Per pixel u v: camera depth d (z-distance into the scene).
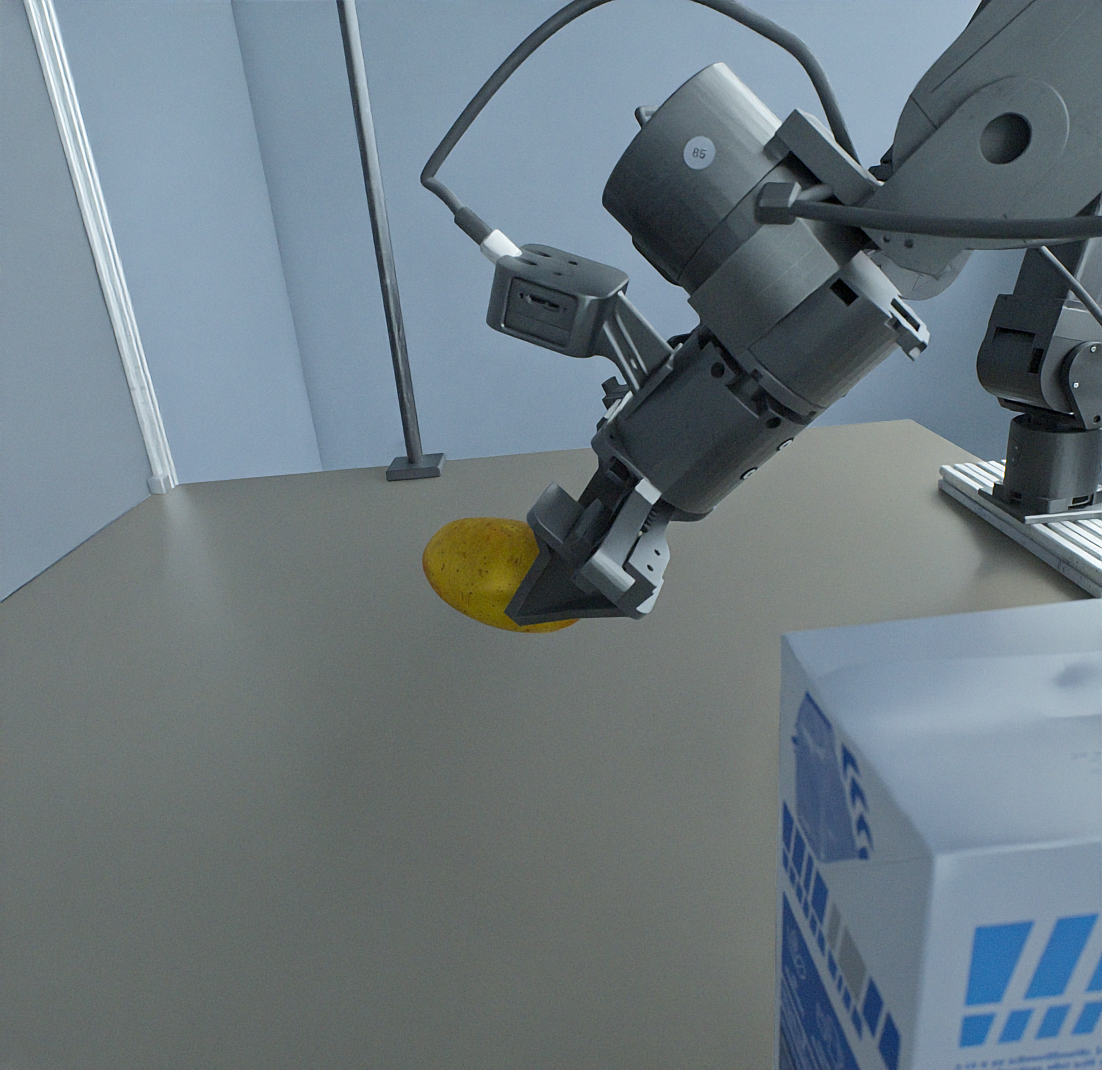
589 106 1.605
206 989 0.316
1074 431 0.581
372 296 1.742
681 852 0.360
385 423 1.843
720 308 0.296
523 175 1.652
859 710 0.147
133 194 1.135
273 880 0.367
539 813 0.392
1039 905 0.119
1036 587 0.555
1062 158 0.240
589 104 1.604
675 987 0.299
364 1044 0.289
